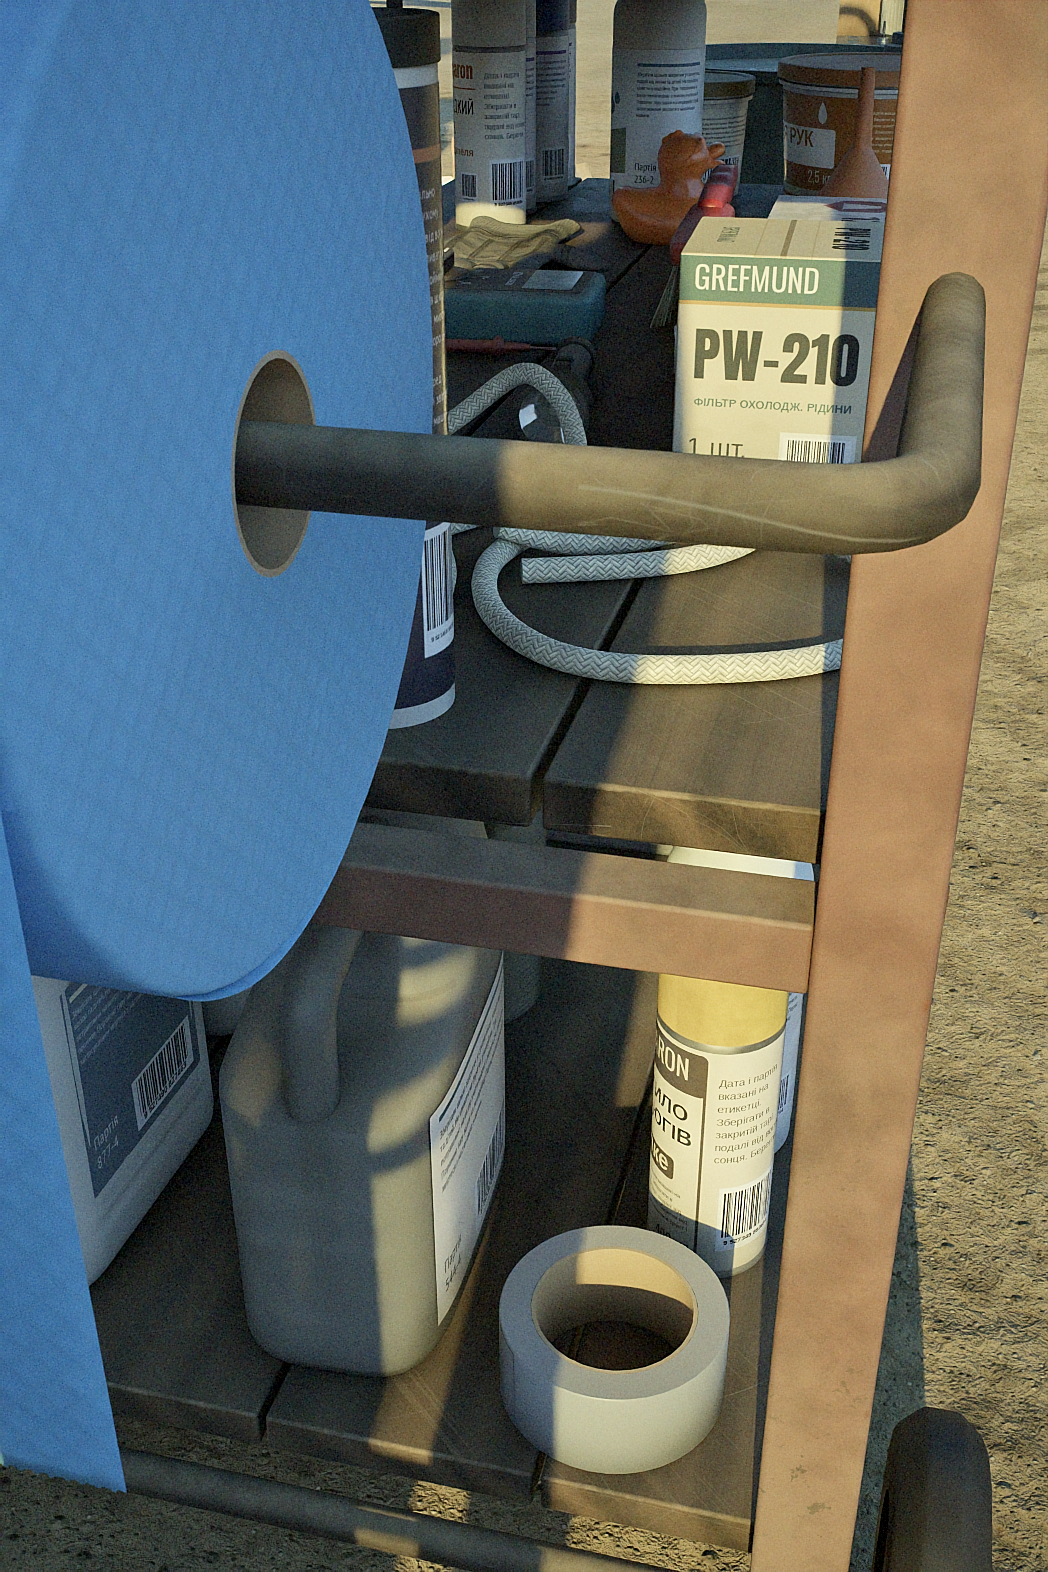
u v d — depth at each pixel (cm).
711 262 80.1
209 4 25.5
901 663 47.3
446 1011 76.5
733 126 158.5
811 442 83.5
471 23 138.4
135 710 25.9
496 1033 84.9
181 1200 90.9
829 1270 59.0
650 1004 106.7
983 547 45.0
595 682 63.9
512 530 73.8
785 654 63.5
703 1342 75.6
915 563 45.7
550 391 85.1
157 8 23.9
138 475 25.0
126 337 24.2
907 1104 54.7
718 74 162.8
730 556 74.5
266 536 32.0
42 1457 29.7
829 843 50.7
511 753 58.6
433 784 58.3
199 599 27.7
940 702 47.5
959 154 40.5
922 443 29.1
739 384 82.8
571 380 88.2
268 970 33.6
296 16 28.8
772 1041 79.3
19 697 22.4
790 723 60.7
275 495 29.8
